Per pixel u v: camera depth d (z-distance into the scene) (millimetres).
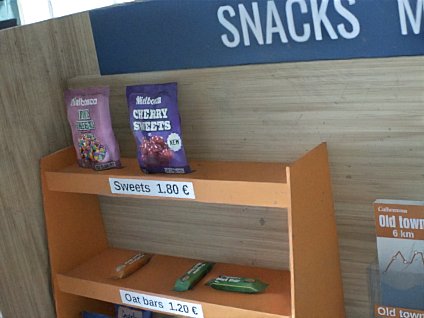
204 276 1316
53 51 1425
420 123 1045
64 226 1440
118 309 1493
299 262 1084
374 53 1059
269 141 1217
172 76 1291
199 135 1301
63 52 1449
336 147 1145
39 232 1407
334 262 1194
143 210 1454
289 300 1172
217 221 1347
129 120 1277
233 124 1249
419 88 1027
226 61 1222
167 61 1297
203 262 1342
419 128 1049
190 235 1401
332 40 1092
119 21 1331
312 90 1135
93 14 1364
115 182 1276
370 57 1066
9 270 1340
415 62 1017
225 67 1218
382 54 1052
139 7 1292
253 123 1223
